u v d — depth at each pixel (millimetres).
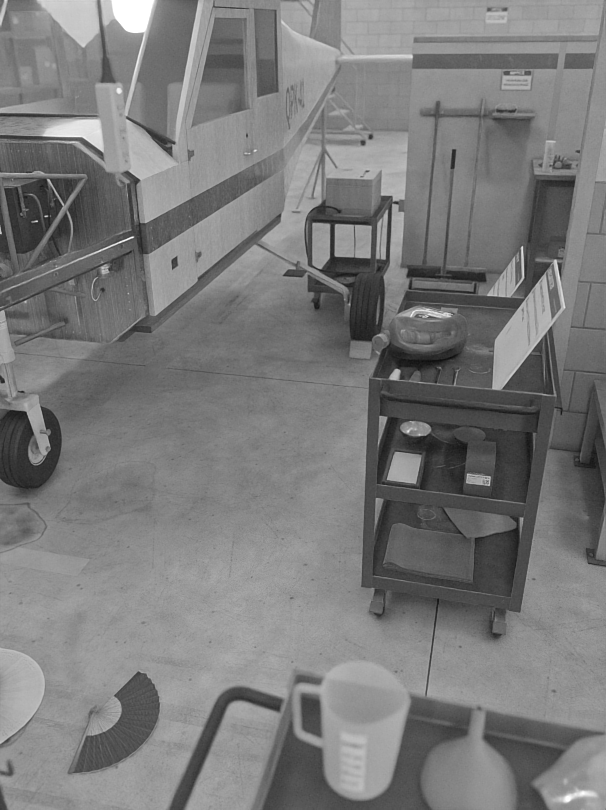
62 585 2657
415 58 5372
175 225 3072
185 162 3103
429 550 2578
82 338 3070
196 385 4127
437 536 2647
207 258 3463
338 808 977
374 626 2459
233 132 3623
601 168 2884
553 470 3303
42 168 2771
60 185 2784
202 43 3145
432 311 2305
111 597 2598
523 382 2150
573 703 2172
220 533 2919
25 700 2198
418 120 5554
